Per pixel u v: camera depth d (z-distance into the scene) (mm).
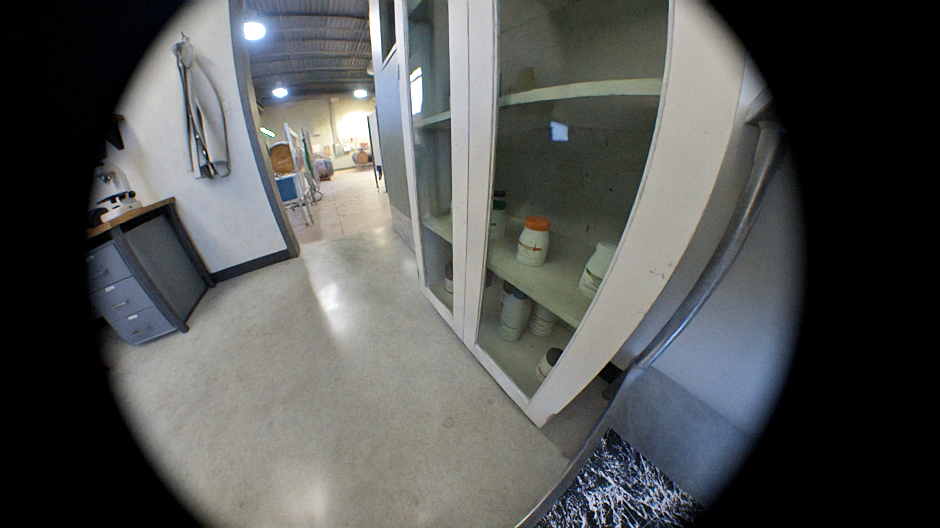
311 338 786
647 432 267
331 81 8020
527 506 310
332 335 808
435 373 665
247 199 1094
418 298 1025
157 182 663
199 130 677
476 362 698
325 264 1353
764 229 164
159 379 440
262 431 428
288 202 1890
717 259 226
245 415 455
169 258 733
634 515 153
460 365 690
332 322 875
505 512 305
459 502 334
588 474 238
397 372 668
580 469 249
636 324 185
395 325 867
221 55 616
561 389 318
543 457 407
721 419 215
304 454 402
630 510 163
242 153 961
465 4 224
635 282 179
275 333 792
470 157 359
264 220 1219
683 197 120
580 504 198
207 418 400
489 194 353
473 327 565
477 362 698
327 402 553
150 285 526
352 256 1445
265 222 1228
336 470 382
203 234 975
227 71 685
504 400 567
